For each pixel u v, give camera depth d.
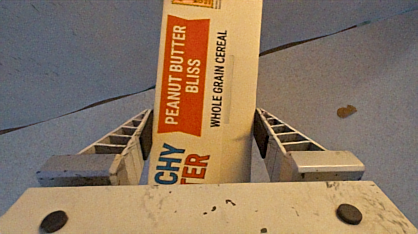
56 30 0.286
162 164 0.130
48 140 0.544
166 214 0.061
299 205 0.064
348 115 0.555
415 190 0.528
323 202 0.065
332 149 0.543
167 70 0.133
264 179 0.531
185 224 0.059
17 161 0.537
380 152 0.542
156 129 0.131
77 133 0.547
